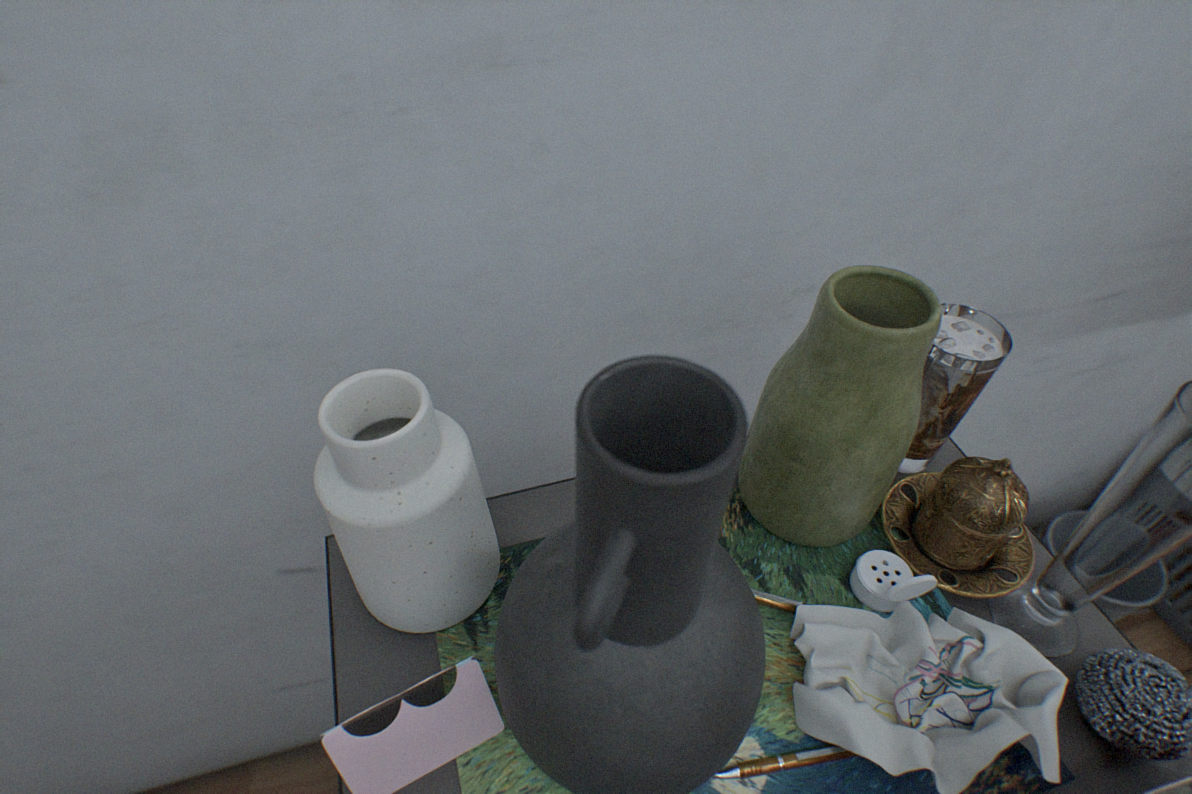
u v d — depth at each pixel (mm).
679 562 301
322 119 526
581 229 669
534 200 631
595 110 586
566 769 386
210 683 1071
